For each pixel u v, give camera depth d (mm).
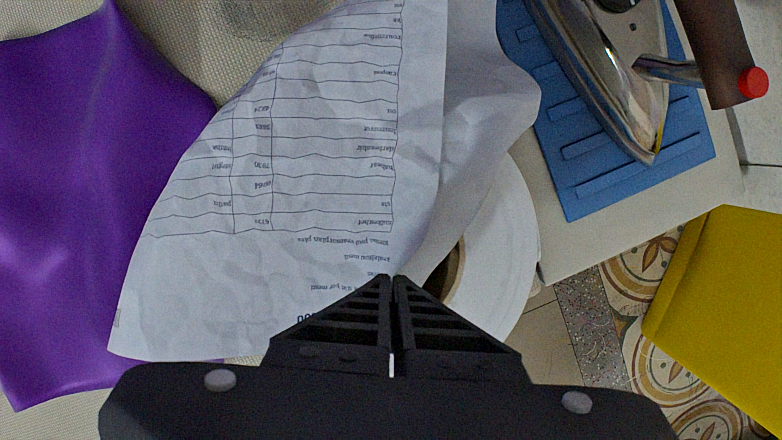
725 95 187
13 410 319
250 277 192
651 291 1218
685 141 311
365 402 77
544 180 323
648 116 270
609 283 1213
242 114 180
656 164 314
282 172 186
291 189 188
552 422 74
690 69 212
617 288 1215
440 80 183
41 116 292
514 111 191
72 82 297
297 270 196
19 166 290
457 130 188
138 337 191
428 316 131
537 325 1228
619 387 1260
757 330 815
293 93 181
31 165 294
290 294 197
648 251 1201
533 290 323
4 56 277
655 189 324
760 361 777
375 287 165
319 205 192
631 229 329
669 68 231
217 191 182
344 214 193
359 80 184
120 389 77
